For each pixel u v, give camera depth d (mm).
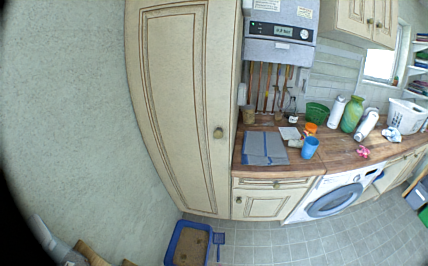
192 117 433
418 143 481
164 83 395
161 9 323
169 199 658
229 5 316
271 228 761
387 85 924
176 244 531
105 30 263
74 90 185
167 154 506
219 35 344
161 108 427
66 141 147
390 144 558
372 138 654
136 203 367
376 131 732
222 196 602
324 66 919
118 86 358
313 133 601
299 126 837
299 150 608
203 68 379
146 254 273
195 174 542
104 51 278
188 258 450
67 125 158
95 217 152
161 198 572
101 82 281
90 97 241
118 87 359
